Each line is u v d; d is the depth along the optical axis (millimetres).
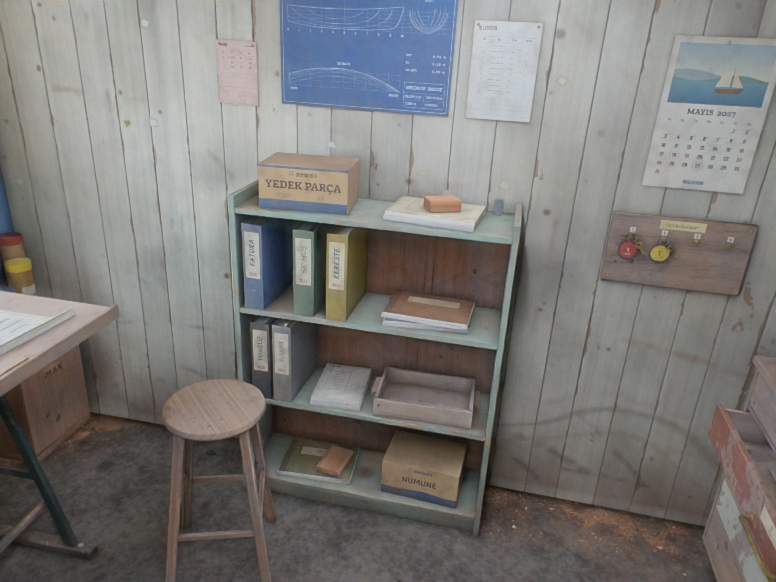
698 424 2288
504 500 2531
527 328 2290
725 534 2067
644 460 2392
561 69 1935
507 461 2531
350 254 2059
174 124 2289
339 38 2039
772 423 1835
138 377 2792
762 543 1614
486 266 2224
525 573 2198
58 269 2658
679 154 1950
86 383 2873
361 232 2165
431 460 2370
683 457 2352
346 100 2111
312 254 2048
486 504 2504
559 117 1989
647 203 2031
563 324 2253
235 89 2182
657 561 2284
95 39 2232
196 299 2563
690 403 2263
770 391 1873
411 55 2010
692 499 2410
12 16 2267
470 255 2222
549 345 2299
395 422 2225
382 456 2610
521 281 2226
